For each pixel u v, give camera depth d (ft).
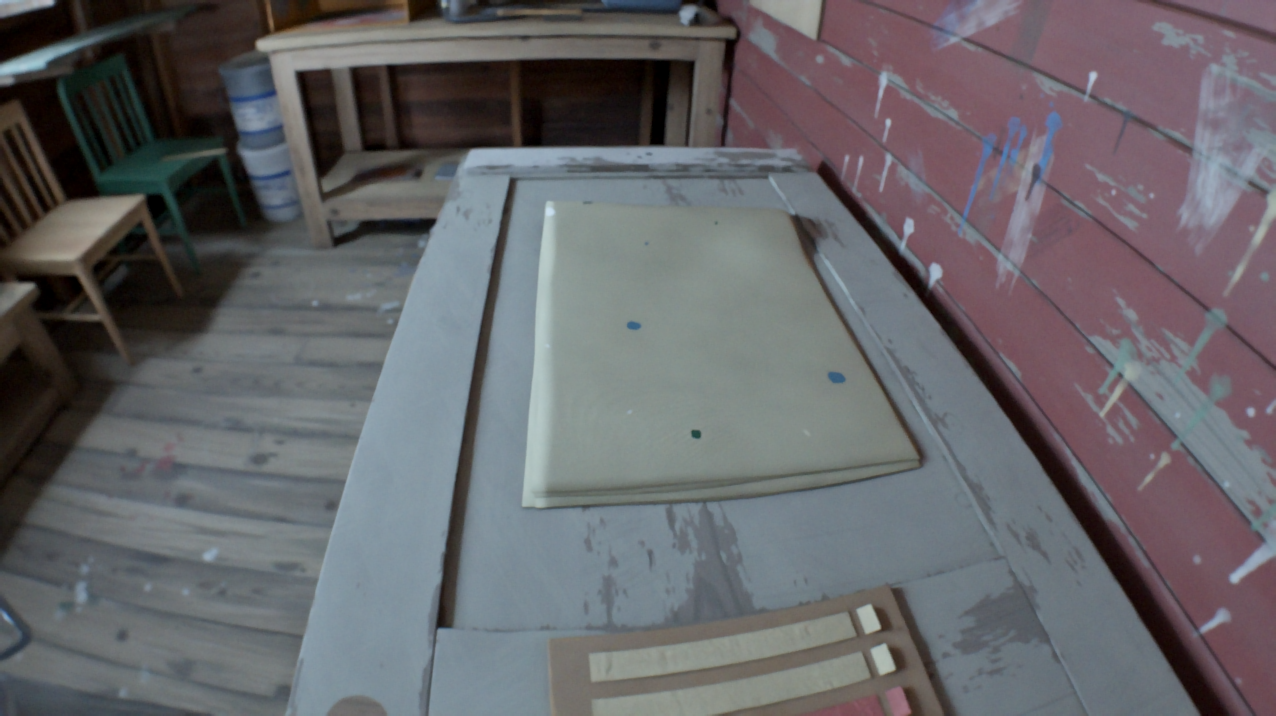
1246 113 1.082
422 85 8.358
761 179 3.812
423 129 8.729
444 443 1.831
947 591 1.346
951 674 1.126
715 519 1.641
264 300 6.190
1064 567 1.347
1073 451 1.756
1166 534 1.260
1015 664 1.115
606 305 2.552
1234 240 1.143
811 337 2.392
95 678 2.336
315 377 5.200
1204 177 1.244
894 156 3.217
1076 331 1.803
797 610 1.327
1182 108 1.308
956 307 2.606
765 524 1.621
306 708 1.014
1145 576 1.301
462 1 6.367
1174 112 1.340
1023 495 1.610
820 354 2.296
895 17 3.055
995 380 2.265
